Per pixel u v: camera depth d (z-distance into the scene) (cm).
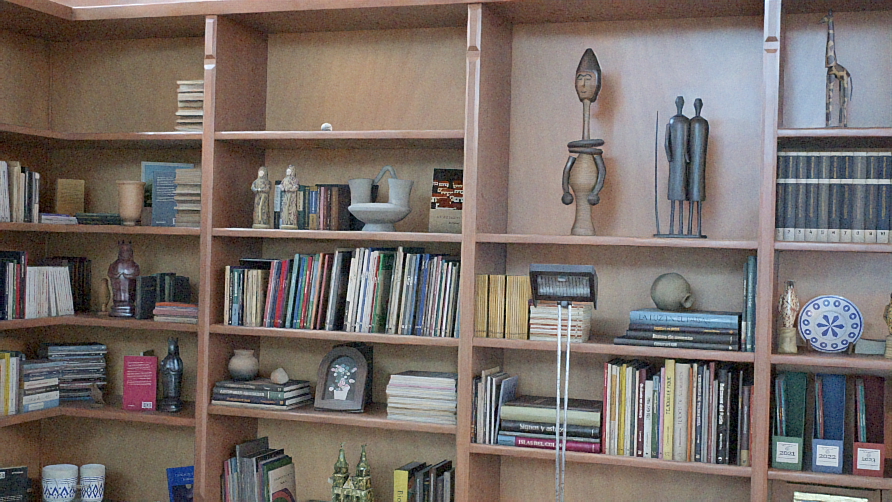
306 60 430.9
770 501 367.7
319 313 389.6
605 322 393.4
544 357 400.3
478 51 368.5
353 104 424.5
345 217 404.9
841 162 338.8
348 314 386.2
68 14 415.8
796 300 345.4
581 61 370.8
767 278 338.1
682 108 360.6
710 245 344.5
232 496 412.1
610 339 376.4
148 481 452.5
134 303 455.0
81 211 450.0
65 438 465.4
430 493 395.5
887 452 363.7
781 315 346.8
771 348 350.9
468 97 368.6
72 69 465.2
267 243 435.9
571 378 397.1
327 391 397.4
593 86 367.9
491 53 381.8
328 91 427.9
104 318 416.5
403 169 417.9
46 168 467.7
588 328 368.9
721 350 345.4
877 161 335.5
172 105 449.8
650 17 385.5
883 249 328.6
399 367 418.1
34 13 408.3
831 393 357.3
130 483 455.3
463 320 368.8
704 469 344.7
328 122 427.8
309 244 430.1
